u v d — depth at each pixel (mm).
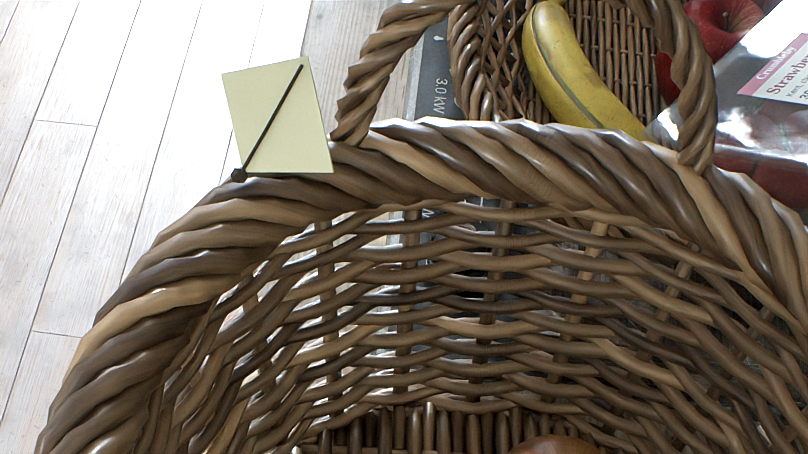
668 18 466
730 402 585
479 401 667
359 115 510
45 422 1681
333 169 484
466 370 641
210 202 509
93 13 2137
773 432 556
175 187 1917
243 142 501
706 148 516
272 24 2130
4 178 1920
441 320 621
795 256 505
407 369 645
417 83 808
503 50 747
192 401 539
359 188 524
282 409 615
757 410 565
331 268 575
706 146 516
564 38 717
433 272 587
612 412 644
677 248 553
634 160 526
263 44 2101
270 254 541
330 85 814
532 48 725
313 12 854
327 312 588
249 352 585
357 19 852
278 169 495
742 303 548
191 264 489
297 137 489
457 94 694
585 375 631
